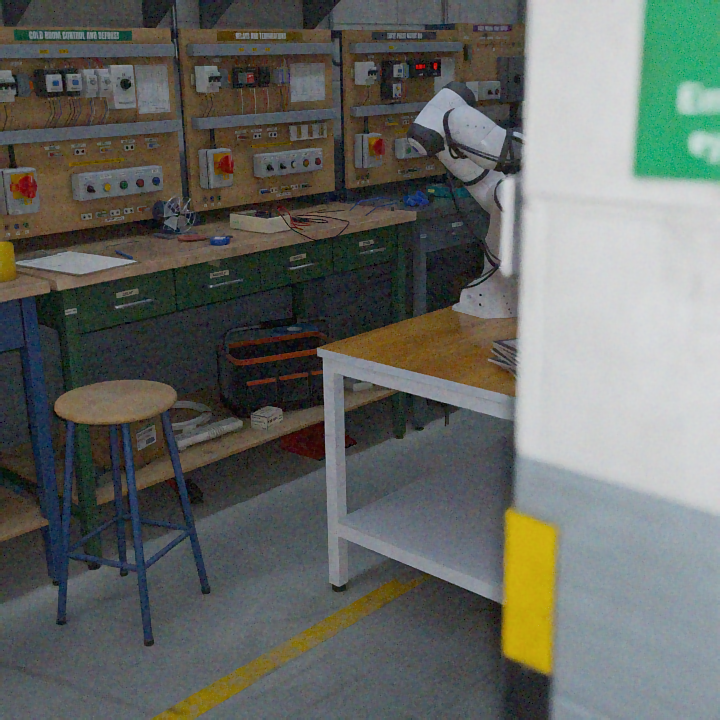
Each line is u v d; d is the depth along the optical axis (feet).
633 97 2.444
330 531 9.263
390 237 12.188
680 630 2.705
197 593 9.437
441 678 8.099
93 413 8.250
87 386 8.925
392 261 12.425
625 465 2.701
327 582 9.587
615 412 2.684
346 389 12.859
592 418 2.738
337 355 8.606
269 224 10.885
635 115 2.432
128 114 10.553
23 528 9.228
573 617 2.944
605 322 2.642
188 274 10.049
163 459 10.735
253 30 11.543
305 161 12.266
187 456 10.803
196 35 10.987
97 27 11.084
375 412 14.080
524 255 2.769
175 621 8.980
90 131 10.121
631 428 2.662
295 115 12.082
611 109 2.490
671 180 2.407
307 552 10.168
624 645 2.842
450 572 8.342
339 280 14.679
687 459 2.571
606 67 2.474
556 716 3.077
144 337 12.330
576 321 2.702
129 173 10.506
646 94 2.401
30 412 9.129
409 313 16.015
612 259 2.585
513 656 3.126
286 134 12.209
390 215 12.028
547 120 2.620
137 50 10.339
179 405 12.247
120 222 10.730
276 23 12.920
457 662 8.306
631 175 2.474
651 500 2.678
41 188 9.992
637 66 2.420
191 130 11.175
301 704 7.809
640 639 2.800
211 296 10.320
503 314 9.604
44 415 9.139
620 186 2.521
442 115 8.722
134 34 10.428
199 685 8.068
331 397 8.830
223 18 12.286
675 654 2.733
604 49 2.467
